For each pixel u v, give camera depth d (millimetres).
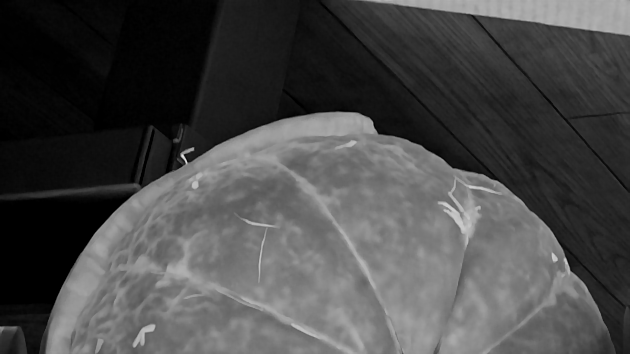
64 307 222
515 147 2409
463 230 216
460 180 224
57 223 2026
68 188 1842
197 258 211
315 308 205
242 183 217
